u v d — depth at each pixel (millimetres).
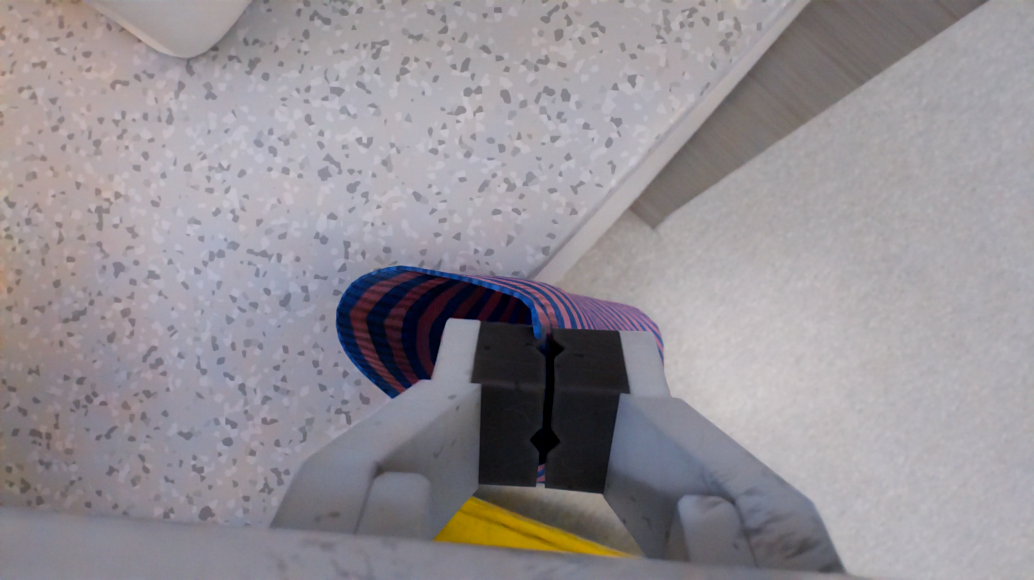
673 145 330
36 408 188
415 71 178
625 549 1059
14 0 189
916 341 1020
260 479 182
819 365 1033
